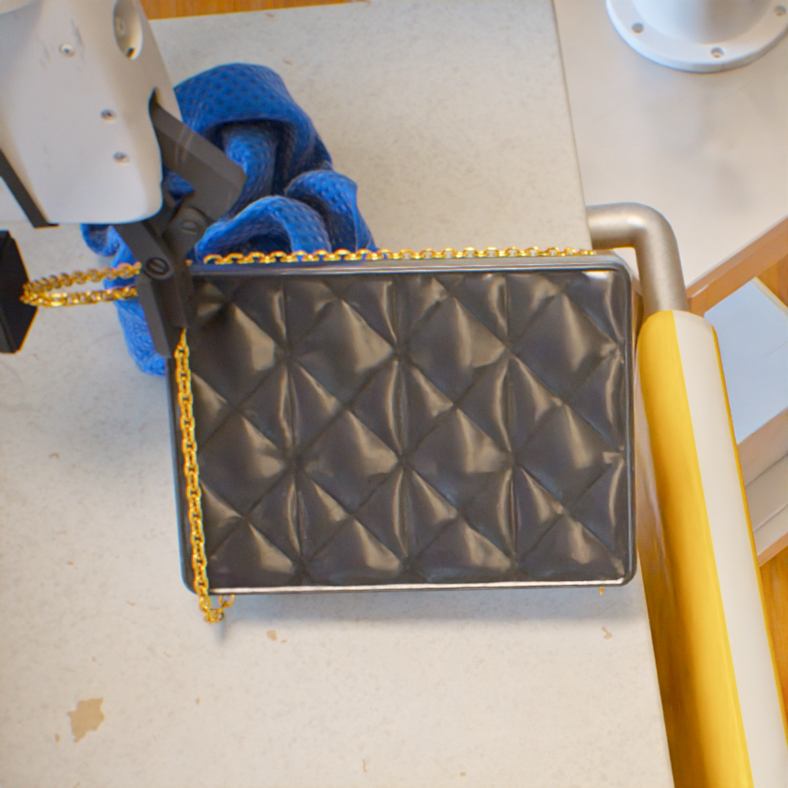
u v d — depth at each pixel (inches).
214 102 36.02
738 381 65.22
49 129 26.76
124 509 34.97
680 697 40.59
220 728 33.24
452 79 39.31
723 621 37.40
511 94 39.19
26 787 32.69
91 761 32.92
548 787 32.95
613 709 33.59
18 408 35.79
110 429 35.66
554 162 38.51
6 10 25.07
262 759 33.02
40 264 37.14
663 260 41.26
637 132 47.98
